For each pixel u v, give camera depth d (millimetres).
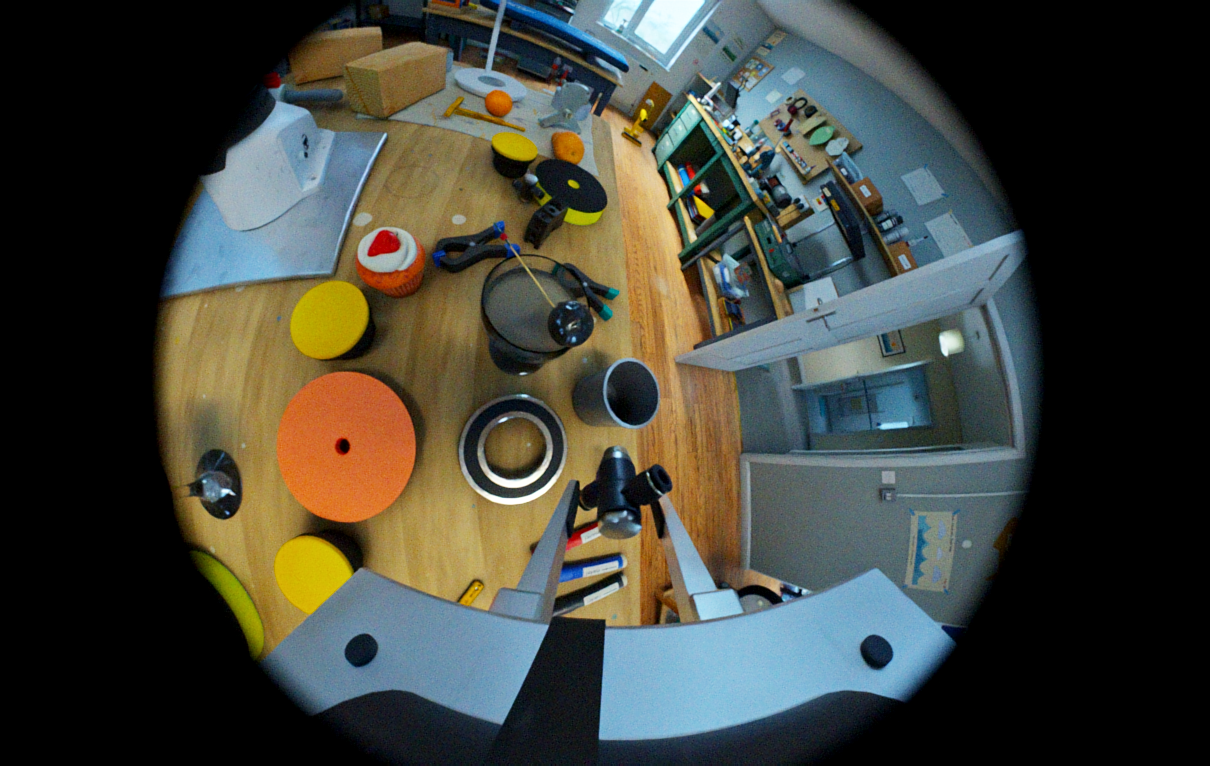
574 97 336
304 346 123
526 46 674
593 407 244
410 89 208
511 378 265
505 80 347
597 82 922
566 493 105
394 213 218
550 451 247
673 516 85
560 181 334
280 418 127
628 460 117
